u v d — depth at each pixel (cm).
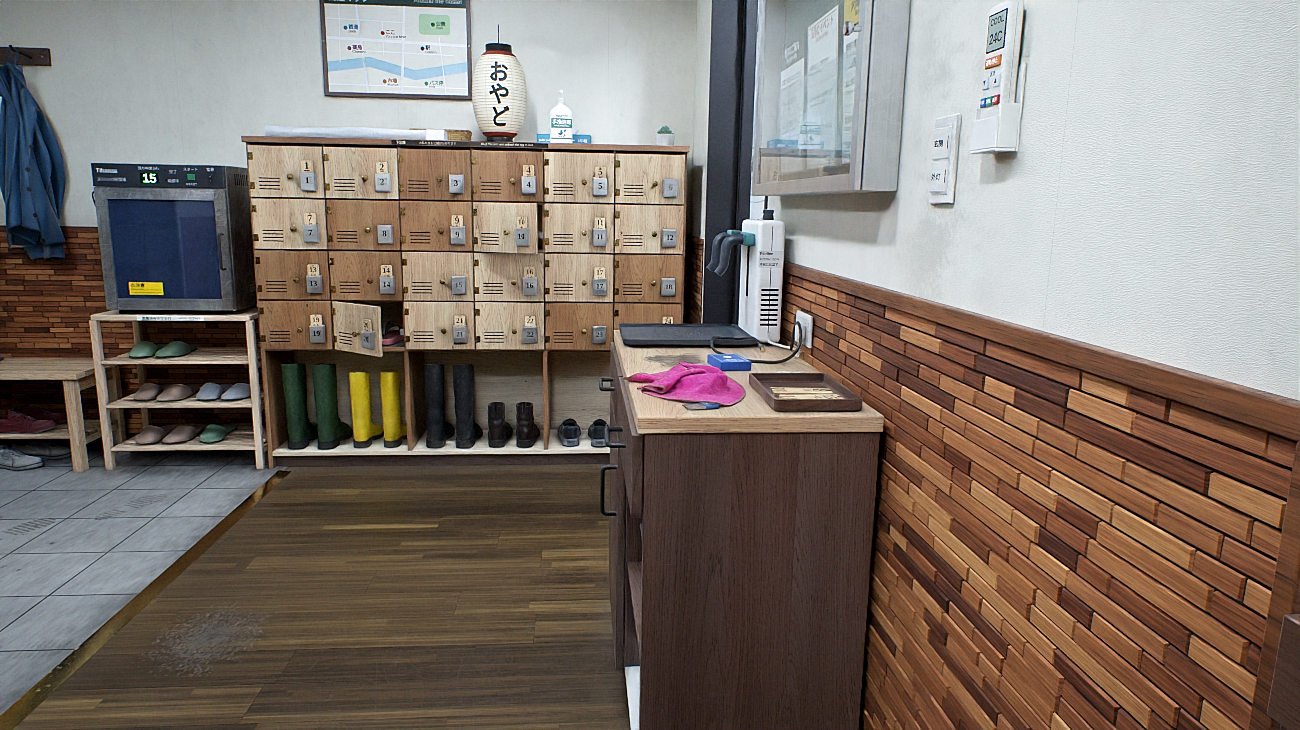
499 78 330.9
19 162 334.4
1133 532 75.2
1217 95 66.2
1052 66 89.4
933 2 119.4
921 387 122.0
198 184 323.4
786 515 135.2
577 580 249.6
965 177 109.5
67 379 329.9
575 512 304.8
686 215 377.1
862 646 140.9
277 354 351.5
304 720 180.2
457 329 339.3
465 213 332.5
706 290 337.7
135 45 344.6
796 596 138.1
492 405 362.9
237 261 336.4
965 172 109.5
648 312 346.4
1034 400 91.4
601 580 249.9
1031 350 90.9
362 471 346.8
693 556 135.2
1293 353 59.2
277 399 351.6
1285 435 58.2
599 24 358.4
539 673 199.8
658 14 359.6
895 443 132.0
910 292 127.6
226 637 213.6
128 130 350.5
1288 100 59.6
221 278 330.8
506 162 330.1
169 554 261.9
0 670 196.4
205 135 353.5
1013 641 95.9
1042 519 90.0
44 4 338.8
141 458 357.7
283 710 183.6
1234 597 63.6
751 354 186.5
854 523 136.5
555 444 363.7
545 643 213.5
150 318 330.6
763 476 133.6
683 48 363.2
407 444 359.8
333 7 347.4
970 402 106.1
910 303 124.1
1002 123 95.4
